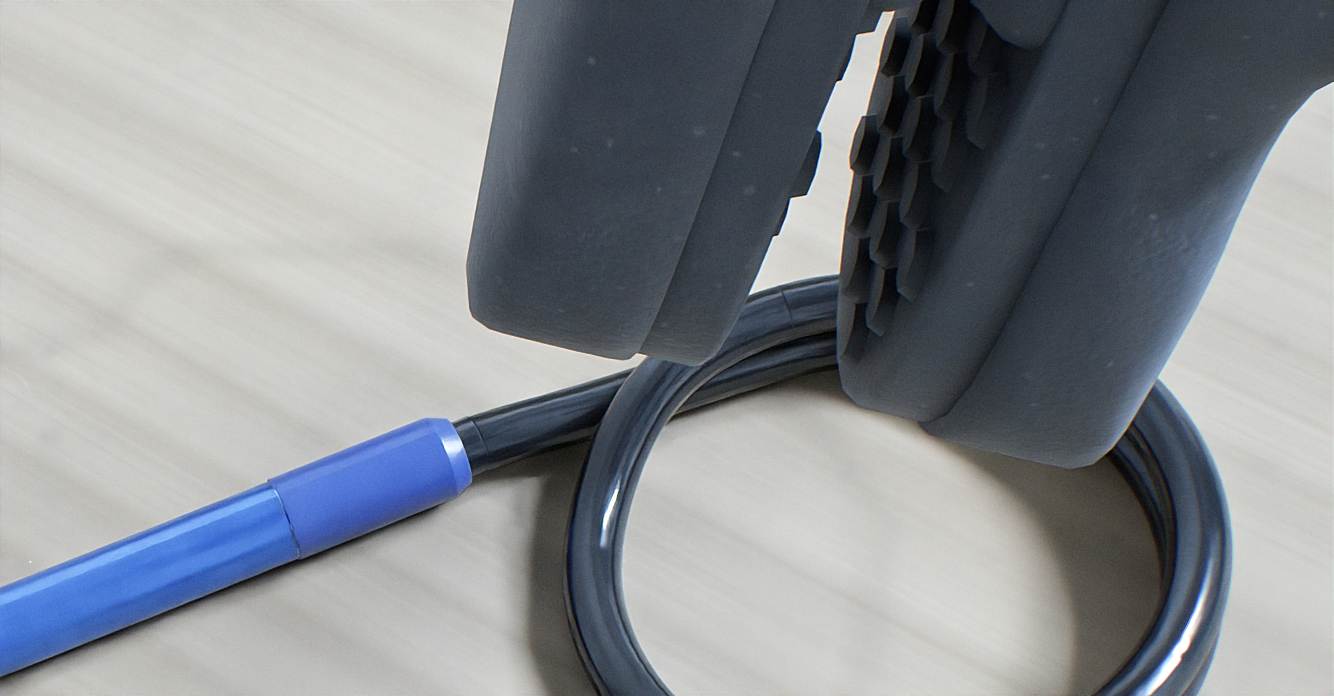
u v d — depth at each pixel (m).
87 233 0.261
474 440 0.235
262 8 0.274
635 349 0.124
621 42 0.112
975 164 0.116
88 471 0.245
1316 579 0.224
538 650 0.229
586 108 0.115
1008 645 0.224
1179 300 0.117
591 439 0.238
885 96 0.134
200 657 0.233
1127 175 0.112
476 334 0.248
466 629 0.231
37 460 0.246
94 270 0.258
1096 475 0.232
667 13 0.110
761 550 0.232
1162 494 0.221
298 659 0.231
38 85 0.272
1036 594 0.226
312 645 0.232
